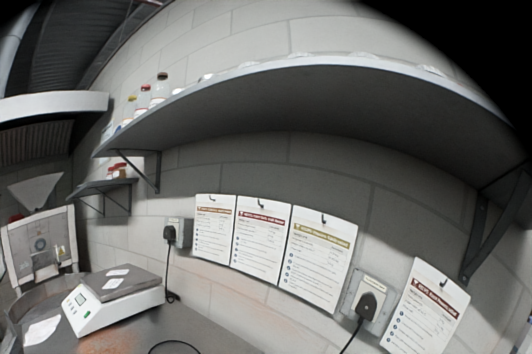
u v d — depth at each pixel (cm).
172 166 50.8
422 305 21.0
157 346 58.2
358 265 30.9
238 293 60.1
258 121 21.2
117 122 51.3
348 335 39.5
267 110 15.8
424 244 16.5
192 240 63.1
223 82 9.3
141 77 24.3
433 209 11.0
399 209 17.3
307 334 48.5
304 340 50.0
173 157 48.1
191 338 61.7
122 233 94.5
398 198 16.1
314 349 48.6
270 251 43.9
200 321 68.9
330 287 36.9
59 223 105.8
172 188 56.7
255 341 63.3
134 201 74.9
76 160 104.1
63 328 63.0
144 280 65.3
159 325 66.0
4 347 82.4
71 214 107.8
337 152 19.2
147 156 54.8
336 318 40.5
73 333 61.1
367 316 28.9
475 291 9.7
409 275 22.2
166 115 21.1
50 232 104.8
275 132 24.5
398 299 26.4
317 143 20.6
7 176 72.0
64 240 117.2
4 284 135.5
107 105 40.8
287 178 31.4
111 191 84.9
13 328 75.7
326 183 26.0
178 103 16.3
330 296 37.8
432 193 9.3
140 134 30.7
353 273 29.6
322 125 14.9
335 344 43.2
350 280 30.8
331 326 42.3
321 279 37.7
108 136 61.5
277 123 20.1
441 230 11.8
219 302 67.5
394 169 12.7
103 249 122.1
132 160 61.4
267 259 45.7
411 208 15.0
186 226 58.0
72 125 67.1
